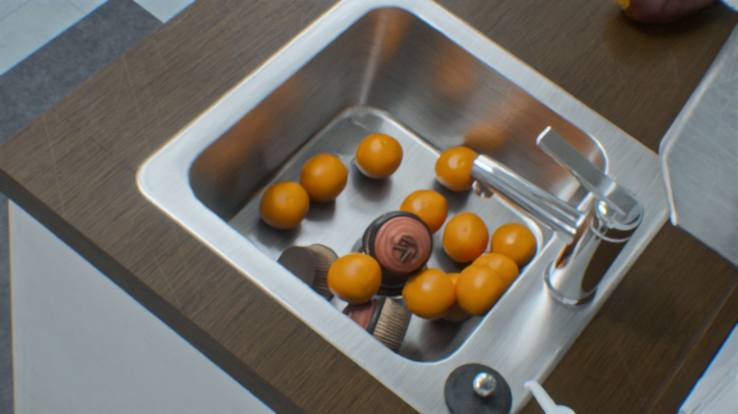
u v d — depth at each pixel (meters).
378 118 1.427
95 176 1.122
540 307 1.138
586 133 1.275
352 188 1.363
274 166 1.341
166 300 1.065
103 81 1.185
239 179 1.279
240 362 1.050
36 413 1.439
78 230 1.087
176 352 1.114
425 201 1.309
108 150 1.141
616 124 1.290
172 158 1.149
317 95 1.327
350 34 1.306
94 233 1.088
